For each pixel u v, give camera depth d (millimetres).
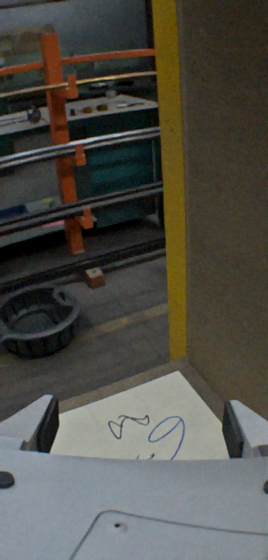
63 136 2352
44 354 2030
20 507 85
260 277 423
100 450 524
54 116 2272
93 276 2470
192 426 549
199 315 576
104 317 2266
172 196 601
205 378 614
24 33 6008
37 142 5865
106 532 80
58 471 101
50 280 2458
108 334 2144
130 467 105
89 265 2524
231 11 326
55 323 2241
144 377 636
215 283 512
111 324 2211
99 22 6441
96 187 2823
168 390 609
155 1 469
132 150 2806
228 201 437
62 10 6077
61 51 6306
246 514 85
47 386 1853
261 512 85
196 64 406
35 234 2775
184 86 483
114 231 3138
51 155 2100
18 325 2247
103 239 3040
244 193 407
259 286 429
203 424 550
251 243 421
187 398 593
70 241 2692
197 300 570
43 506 87
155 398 598
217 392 588
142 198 2474
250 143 373
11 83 6227
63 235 3143
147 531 80
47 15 6021
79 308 2078
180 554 73
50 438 156
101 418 571
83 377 1893
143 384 623
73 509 87
